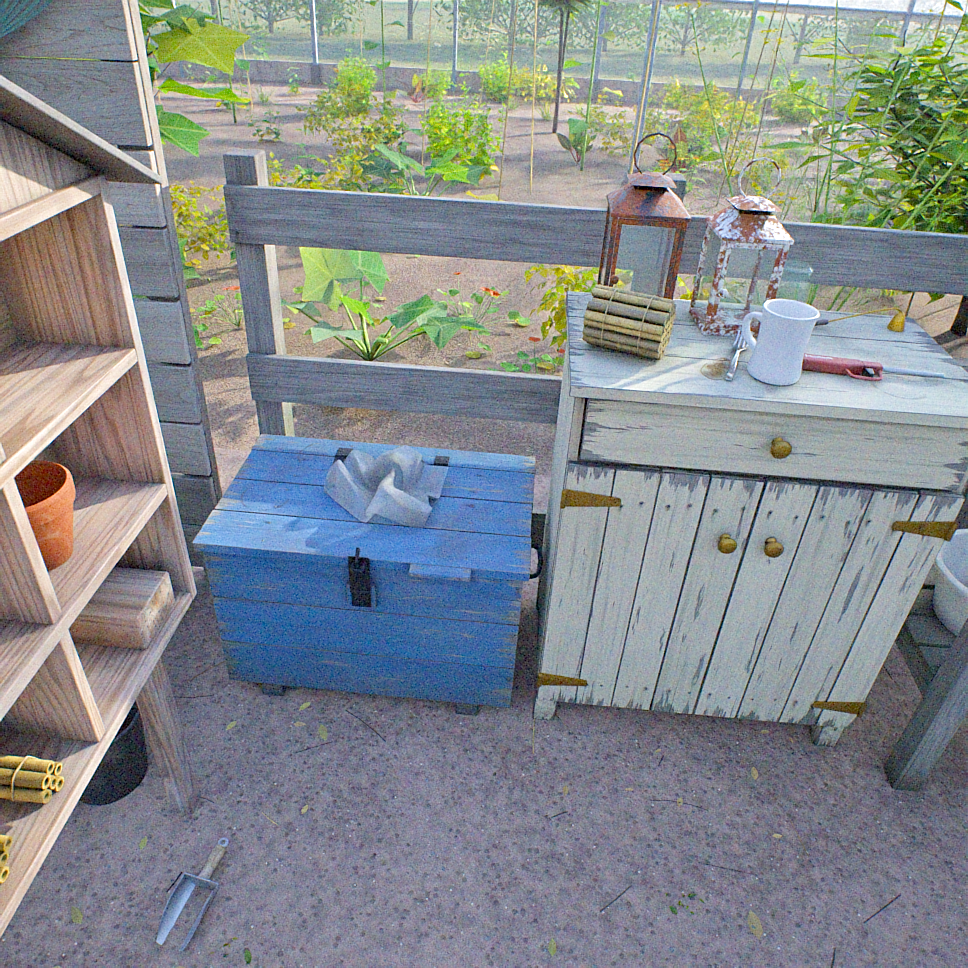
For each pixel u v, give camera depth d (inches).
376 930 52.67
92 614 39.51
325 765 63.53
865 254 60.42
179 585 44.34
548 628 60.94
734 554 55.18
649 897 55.43
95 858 55.96
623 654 61.86
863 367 51.14
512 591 59.69
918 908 55.40
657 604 58.53
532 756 65.17
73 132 27.19
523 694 70.75
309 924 52.80
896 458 49.72
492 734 66.87
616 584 57.74
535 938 52.72
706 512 53.34
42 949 50.55
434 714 68.41
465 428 111.46
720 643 60.26
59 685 33.54
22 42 53.89
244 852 56.90
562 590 58.56
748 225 52.02
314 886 55.03
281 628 64.32
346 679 67.23
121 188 59.22
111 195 59.60
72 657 32.88
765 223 52.08
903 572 54.78
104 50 53.76
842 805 62.38
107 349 35.53
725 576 56.39
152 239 61.36
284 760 63.75
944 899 56.02
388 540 60.47
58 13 52.65
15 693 28.85
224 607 63.52
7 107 24.97
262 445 71.44
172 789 57.62
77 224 32.67
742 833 59.95
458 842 58.38
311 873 55.82
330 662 66.17
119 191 59.37
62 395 31.67
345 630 63.77
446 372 69.56
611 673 63.20
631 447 51.02
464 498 65.90
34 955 50.21
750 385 49.35
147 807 59.58
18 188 27.18
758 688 62.72
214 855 55.23
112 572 42.23
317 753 64.47
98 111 56.13
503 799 61.62
